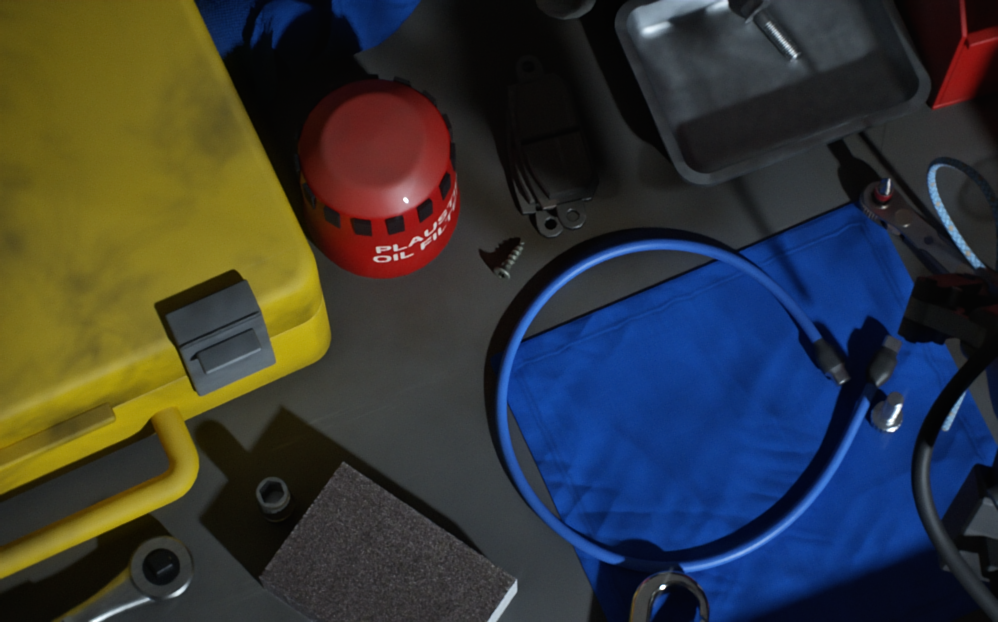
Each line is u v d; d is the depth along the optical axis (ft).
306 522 3.867
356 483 3.886
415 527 3.864
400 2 4.133
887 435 3.995
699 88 4.175
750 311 4.060
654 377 4.026
